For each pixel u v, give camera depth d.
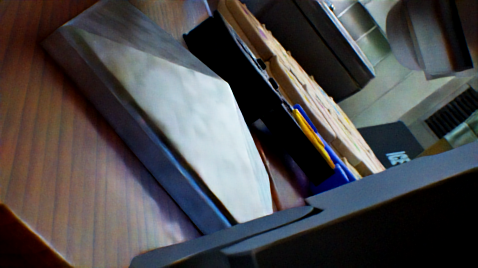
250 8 1.033
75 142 0.225
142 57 0.275
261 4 1.013
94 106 0.259
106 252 0.195
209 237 0.115
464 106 3.642
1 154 0.181
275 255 0.100
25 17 0.259
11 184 0.176
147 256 0.116
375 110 5.105
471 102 3.672
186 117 0.278
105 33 0.271
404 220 0.103
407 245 0.103
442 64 0.203
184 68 0.292
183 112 0.278
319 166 0.511
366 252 0.102
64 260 0.174
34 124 0.208
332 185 0.512
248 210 0.279
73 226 0.188
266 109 0.472
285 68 0.741
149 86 0.270
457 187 0.105
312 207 0.113
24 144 0.195
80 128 0.236
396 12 0.244
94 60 0.256
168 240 0.237
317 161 0.509
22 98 0.213
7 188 0.173
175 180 0.265
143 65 0.274
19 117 0.203
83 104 0.252
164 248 0.118
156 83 0.274
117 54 0.265
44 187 0.189
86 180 0.214
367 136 3.688
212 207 0.267
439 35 0.199
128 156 0.256
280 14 1.003
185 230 0.257
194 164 0.268
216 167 0.277
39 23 0.268
